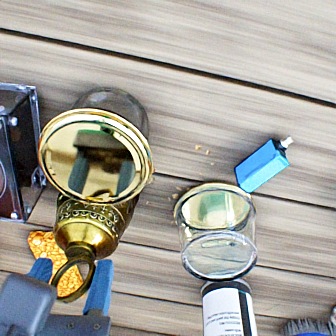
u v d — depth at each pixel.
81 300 0.467
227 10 0.231
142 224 0.365
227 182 0.324
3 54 0.260
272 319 0.471
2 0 0.234
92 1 0.232
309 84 0.260
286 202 0.336
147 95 0.274
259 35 0.240
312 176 0.314
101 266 0.241
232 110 0.278
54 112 0.289
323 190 0.323
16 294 0.121
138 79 0.267
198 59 0.253
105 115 0.214
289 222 0.351
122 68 0.262
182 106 0.279
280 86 0.262
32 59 0.261
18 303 0.120
